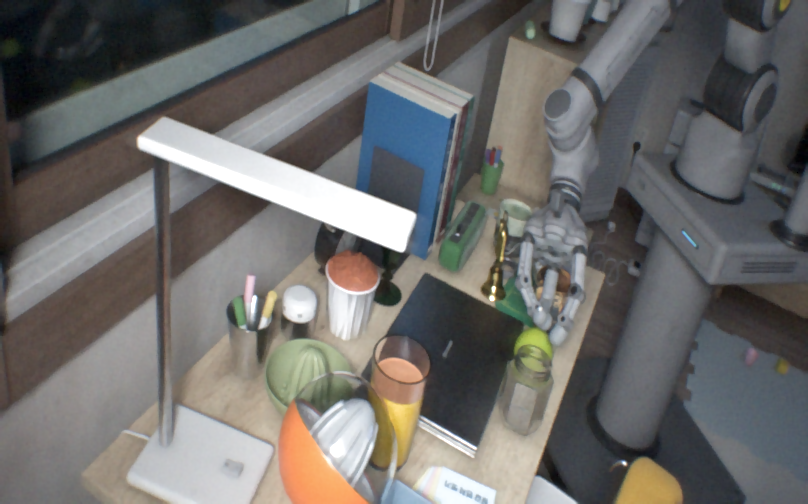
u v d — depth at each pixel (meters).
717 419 2.479
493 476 1.061
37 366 0.809
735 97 1.425
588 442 1.816
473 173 2.592
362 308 1.193
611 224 3.350
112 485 0.918
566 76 2.186
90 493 1.006
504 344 1.265
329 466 0.842
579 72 1.177
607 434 1.822
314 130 1.274
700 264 1.411
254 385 1.099
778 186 2.939
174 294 1.051
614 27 1.179
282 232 1.317
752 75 1.405
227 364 1.121
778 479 2.316
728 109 1.447
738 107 1.423
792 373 2.779
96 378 0.942
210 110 1.088
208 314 1.159
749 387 2.655
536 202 2.371
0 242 0.796
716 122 1.494
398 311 1.310
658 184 1.535
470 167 2.522
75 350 0.861
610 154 3.219
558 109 1.165
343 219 0.715
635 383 1.733
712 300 3.086
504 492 1.043
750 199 1.541
